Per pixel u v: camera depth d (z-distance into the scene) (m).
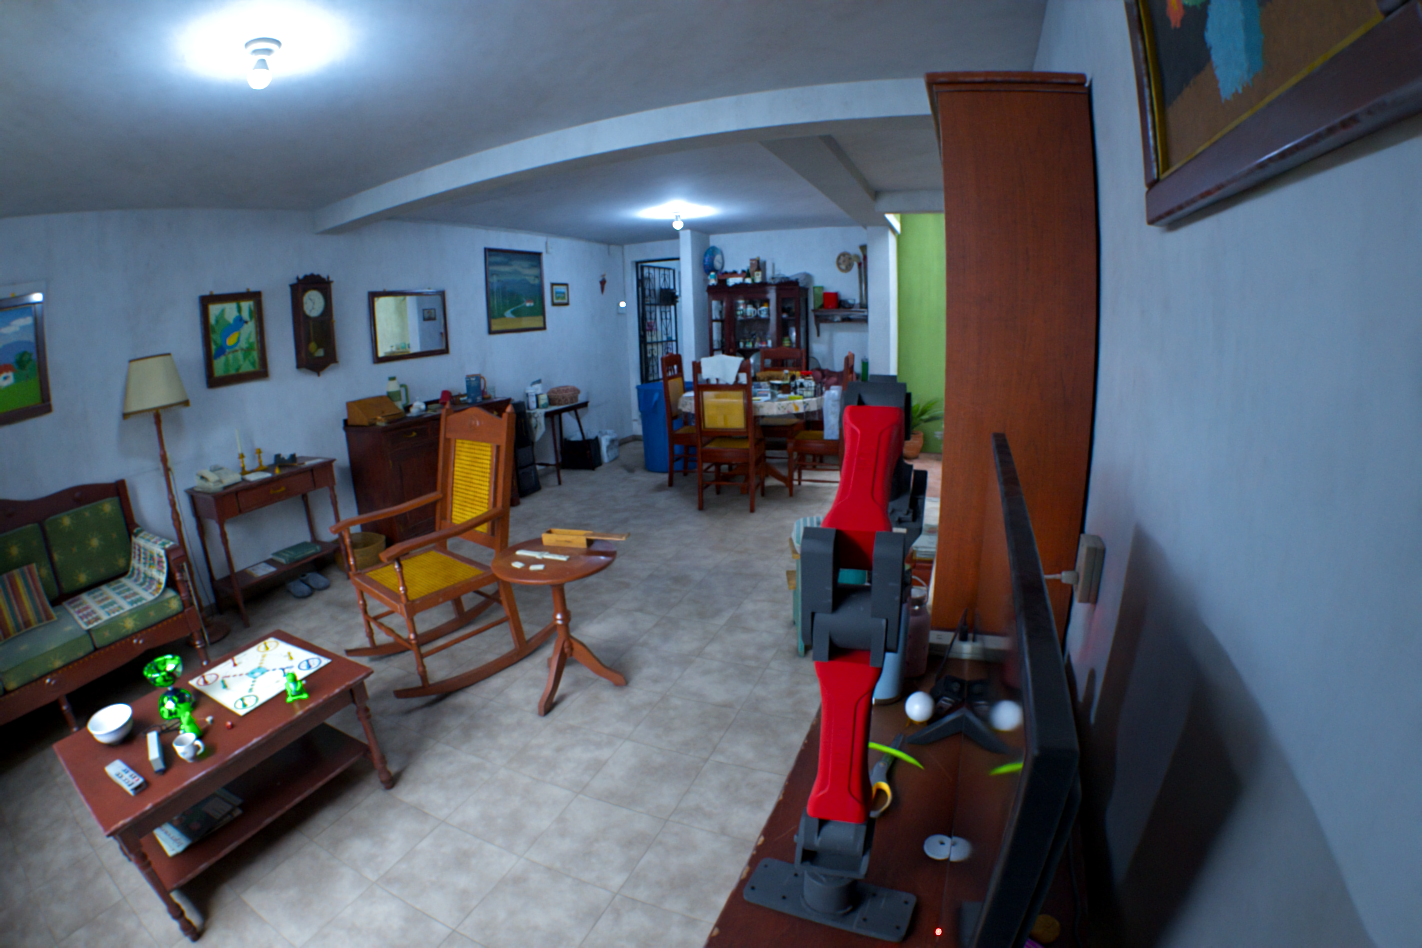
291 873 1.291
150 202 2.118
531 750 1.969
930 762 0.895
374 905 1.252
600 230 5.651
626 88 2.095
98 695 1.886
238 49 1.150
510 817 1.647
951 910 0.440
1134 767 0.673
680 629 2.839
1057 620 1.270
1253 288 0.435
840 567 0.591
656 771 1.881
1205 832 0.423
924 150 3.006
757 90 2.184
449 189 2.822
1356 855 0.204
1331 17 0.206
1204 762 0.466
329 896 1.247
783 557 3.672
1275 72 0.303
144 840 1.090
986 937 0.262
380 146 2.334
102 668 1.674
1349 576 0.282
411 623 2.106
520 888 1.384
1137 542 0.817
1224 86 0.401
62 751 0.987
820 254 6.072
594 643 2.716
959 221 1.149
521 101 2.105
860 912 0.621
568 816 1.668
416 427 3.829
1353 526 0.283
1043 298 1.129
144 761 1.062
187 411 2.631
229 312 2.802
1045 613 0.344
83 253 1.896
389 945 1.138
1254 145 0.343
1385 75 0.162
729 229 6.035
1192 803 0.469
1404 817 0.173
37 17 0.537
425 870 1.403
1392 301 0.231
